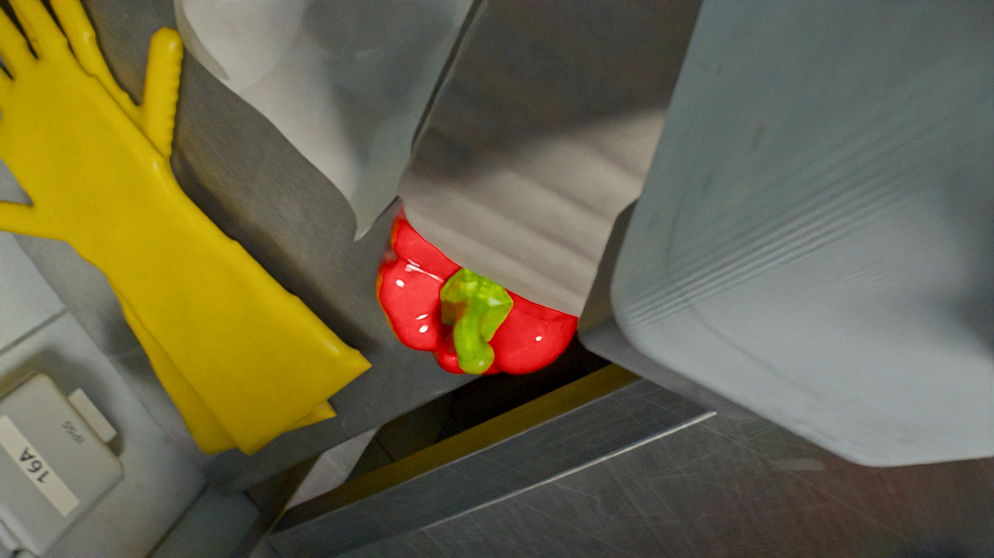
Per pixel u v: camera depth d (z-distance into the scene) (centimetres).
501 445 35.5
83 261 39.3
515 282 23.8
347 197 32.2
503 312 25.3
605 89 13.8
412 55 29.1
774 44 5.2
